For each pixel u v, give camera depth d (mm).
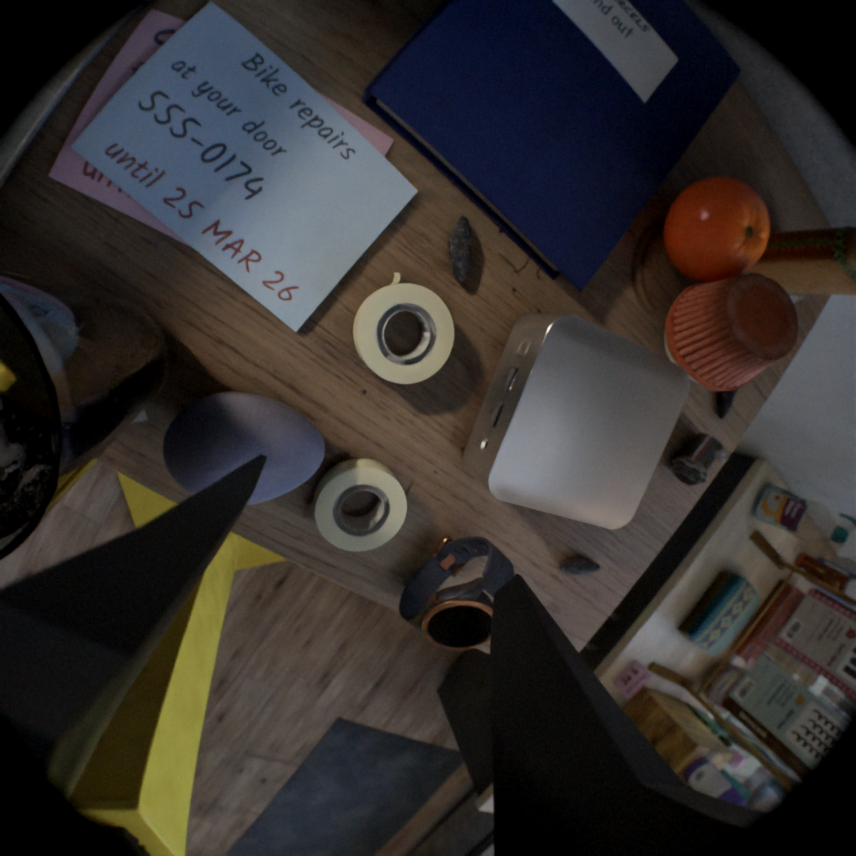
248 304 239
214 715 1318
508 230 263
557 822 80
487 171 235
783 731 782
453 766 1643
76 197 202
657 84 244
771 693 846
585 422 258
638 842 66
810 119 259
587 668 97
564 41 225
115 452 240
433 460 292
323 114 219
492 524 317
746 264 257
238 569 1202
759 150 296
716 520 972
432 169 245
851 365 486
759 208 241
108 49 185
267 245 230
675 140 257
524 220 247
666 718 942
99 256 213
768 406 737
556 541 336
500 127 230
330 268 241
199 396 245
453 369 279
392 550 301
